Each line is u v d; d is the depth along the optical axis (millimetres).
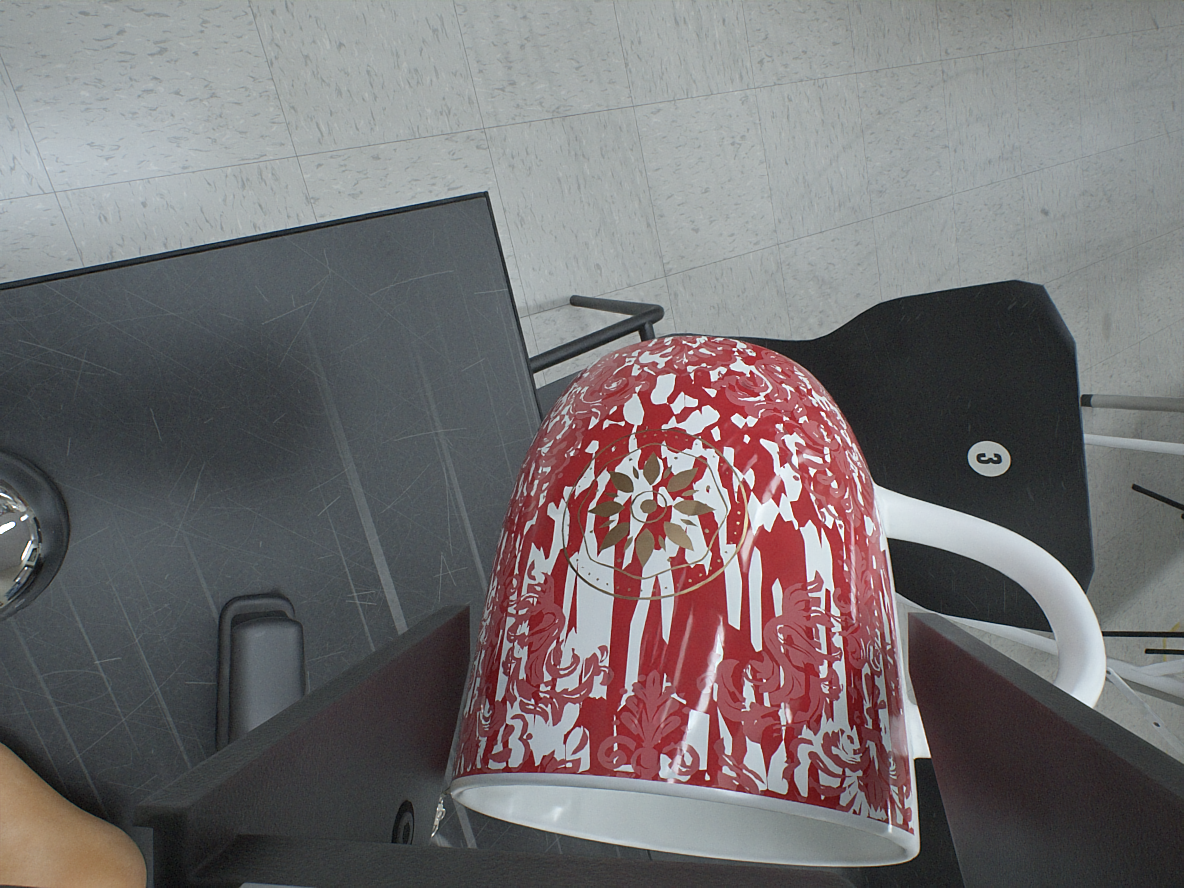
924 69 1736
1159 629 2760
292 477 408
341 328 411
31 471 338
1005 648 2225
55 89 927
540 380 1321
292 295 396
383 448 431
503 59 1216
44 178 932
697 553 123
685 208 1437
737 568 121
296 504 410
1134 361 2417
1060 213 2096
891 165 1718
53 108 929
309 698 85
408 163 1158
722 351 153
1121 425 2424
